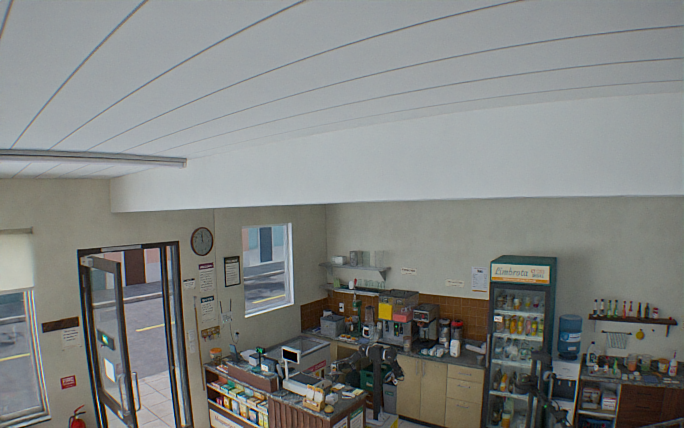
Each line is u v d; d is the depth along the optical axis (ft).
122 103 3.638
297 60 2.904
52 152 5.736
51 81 2.728
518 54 2.664
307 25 2.303
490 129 4.369
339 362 12.402
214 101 3.905
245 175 7.096
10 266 8.775
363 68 3.116
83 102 3.423
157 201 9.286
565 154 3.846
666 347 10.784
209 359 14.438
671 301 10.709
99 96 3.315
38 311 9.494
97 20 1.926
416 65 3.034
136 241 12.127
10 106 3.142
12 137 4.409
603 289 12.291
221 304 14.952
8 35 1.834
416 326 16.609
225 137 5.931
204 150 7.122
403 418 15.755
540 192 4.046
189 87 3.376
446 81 3.421
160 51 2.506
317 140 6.007
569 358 12.317
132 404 9.031
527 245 14.077
